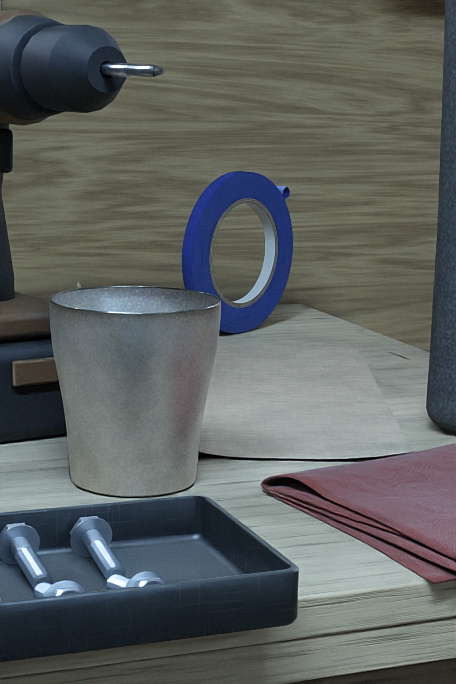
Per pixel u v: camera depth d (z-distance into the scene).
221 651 0.548
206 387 0.687
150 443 0.670
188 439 0.683
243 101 1.206
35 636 0.487
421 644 0.581
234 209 1.220
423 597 0.576
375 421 0.830
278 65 1.212
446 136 0.783
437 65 1.267
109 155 1.171
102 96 0.679
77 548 0.578
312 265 1.257
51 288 1.173
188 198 1.203
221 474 0.720
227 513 0.585
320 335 1.105
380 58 1.246
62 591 0.499
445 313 0.795
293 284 1.254
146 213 1.192
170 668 0.541
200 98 1.191
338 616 0.563
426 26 1.257
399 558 0.597
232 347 1.042
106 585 0.542
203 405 0.690
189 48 1.180
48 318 0.780
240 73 1.200
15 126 1.138
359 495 0.663
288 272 1.142
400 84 1.257
